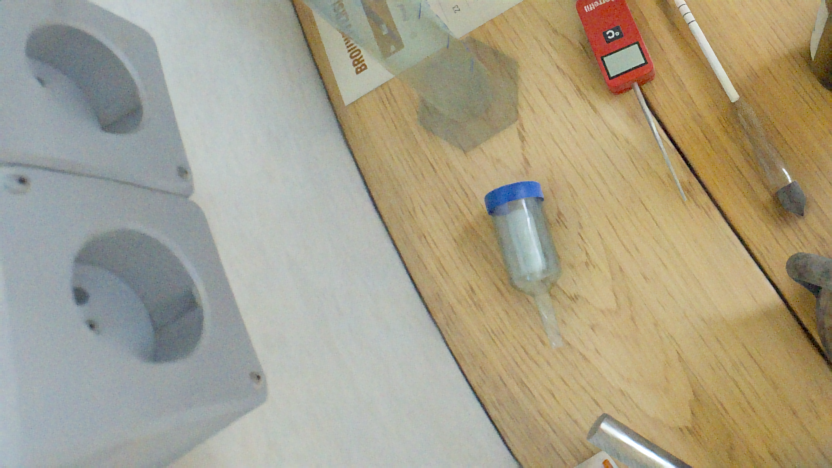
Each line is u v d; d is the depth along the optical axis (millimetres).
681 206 439
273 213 296
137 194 157
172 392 132
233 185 274
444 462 296
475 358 394
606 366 396
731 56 481
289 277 275
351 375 273
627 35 467
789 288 419
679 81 473
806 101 469
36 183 130
